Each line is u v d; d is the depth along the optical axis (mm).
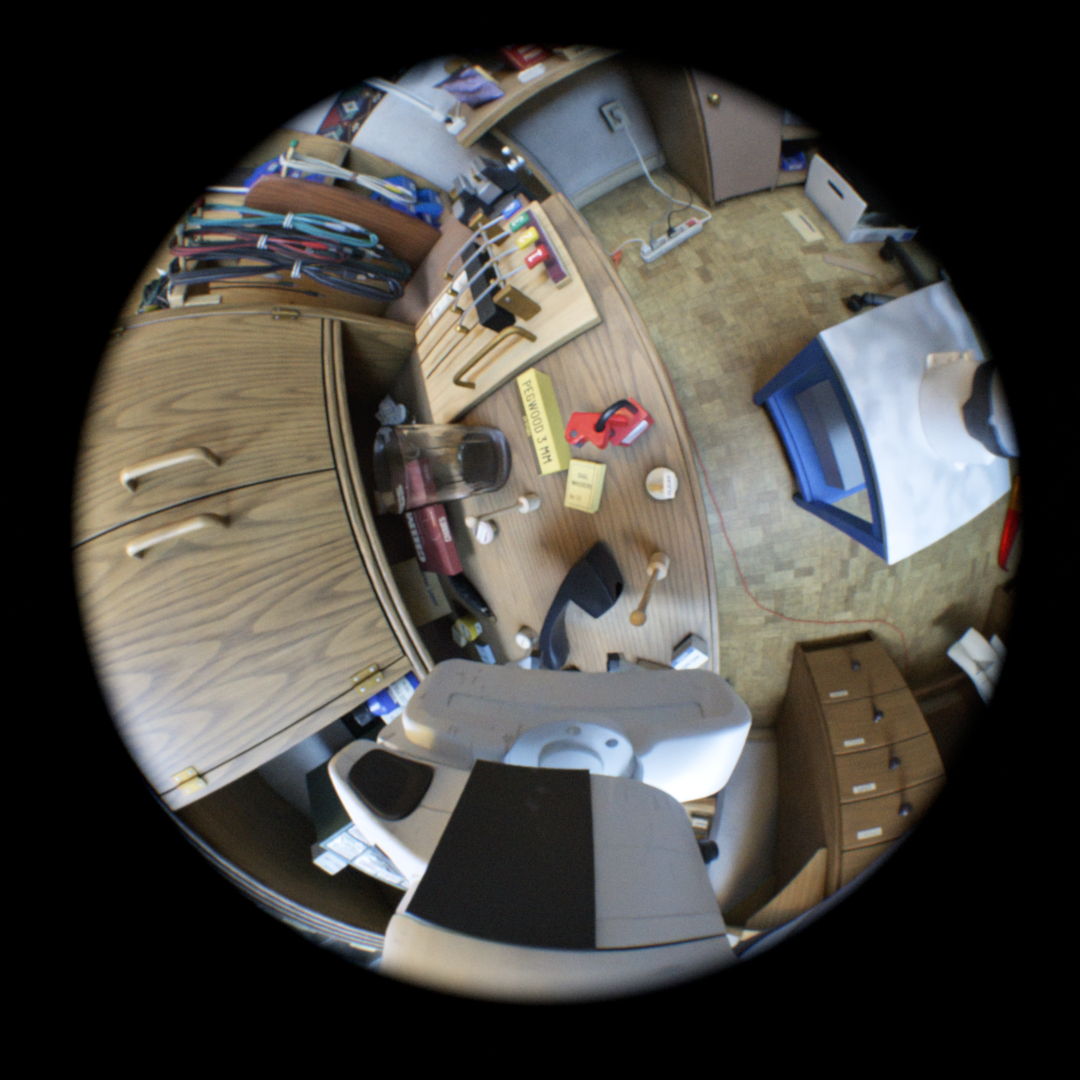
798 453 441
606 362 209
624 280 638
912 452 112
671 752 70
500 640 453
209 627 89
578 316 190
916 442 103
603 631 303
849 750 184
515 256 196
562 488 279
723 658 819
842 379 166
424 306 355
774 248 310
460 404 309
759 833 297
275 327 146
